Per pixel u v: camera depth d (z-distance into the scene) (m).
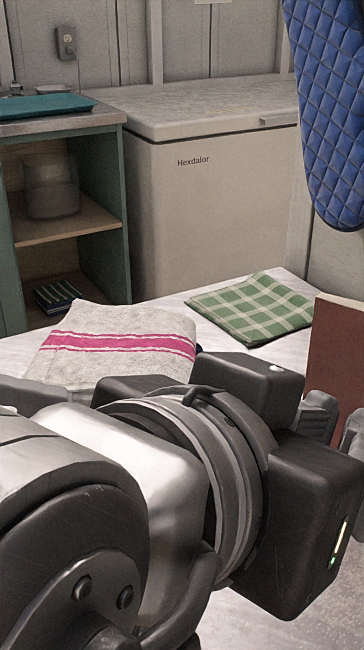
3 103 1.947
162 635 0.110
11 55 2.228
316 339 0.456
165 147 1.934
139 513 0.123
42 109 1.886
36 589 0.096
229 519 0.163
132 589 0.117
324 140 0.692
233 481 0.168
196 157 2.008
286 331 0.730
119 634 0.103
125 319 0.663
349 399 0.461
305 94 0.702
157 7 2.360
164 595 0.141
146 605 0.141
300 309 0.768
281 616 0.178
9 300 1.978
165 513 0.137
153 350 0.608
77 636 0.101
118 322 0.658
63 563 0.101
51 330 0.742
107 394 0.218
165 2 2.416
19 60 2.245
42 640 0.098
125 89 2.449
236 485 0.171
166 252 2.126
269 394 0.197
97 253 2.414
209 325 0.751
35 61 2.275
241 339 0.715
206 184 2.078
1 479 0.100
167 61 2.534
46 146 2.369
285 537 0.177
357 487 0.192
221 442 0.175
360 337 0.431
